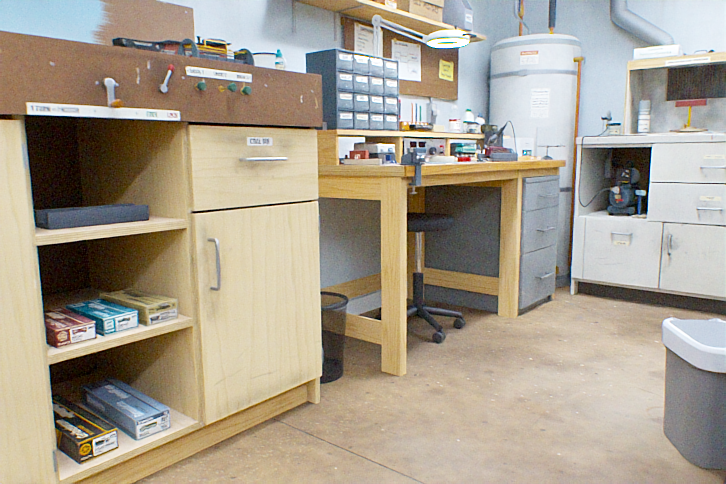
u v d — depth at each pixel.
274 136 1.633
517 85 3.387
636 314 2.905
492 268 2.946
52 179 1.746
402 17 2.751
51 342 1.280
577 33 3.694
